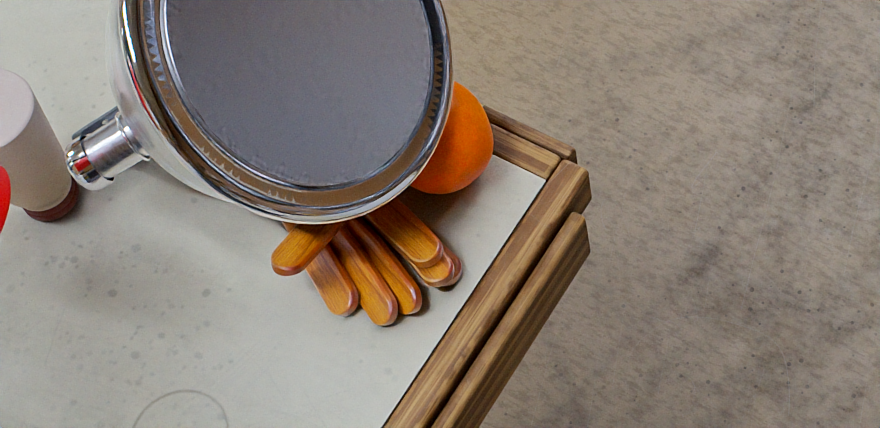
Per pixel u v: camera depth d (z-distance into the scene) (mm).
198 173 826
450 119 959
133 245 1006
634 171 1892
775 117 1922
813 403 1752
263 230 1009
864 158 1893
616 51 1971
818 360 1775
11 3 1095
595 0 2007
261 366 966
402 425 947
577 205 1033
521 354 1019
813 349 1782
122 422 951
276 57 860
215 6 836
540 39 1982
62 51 1075
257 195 846
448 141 958
